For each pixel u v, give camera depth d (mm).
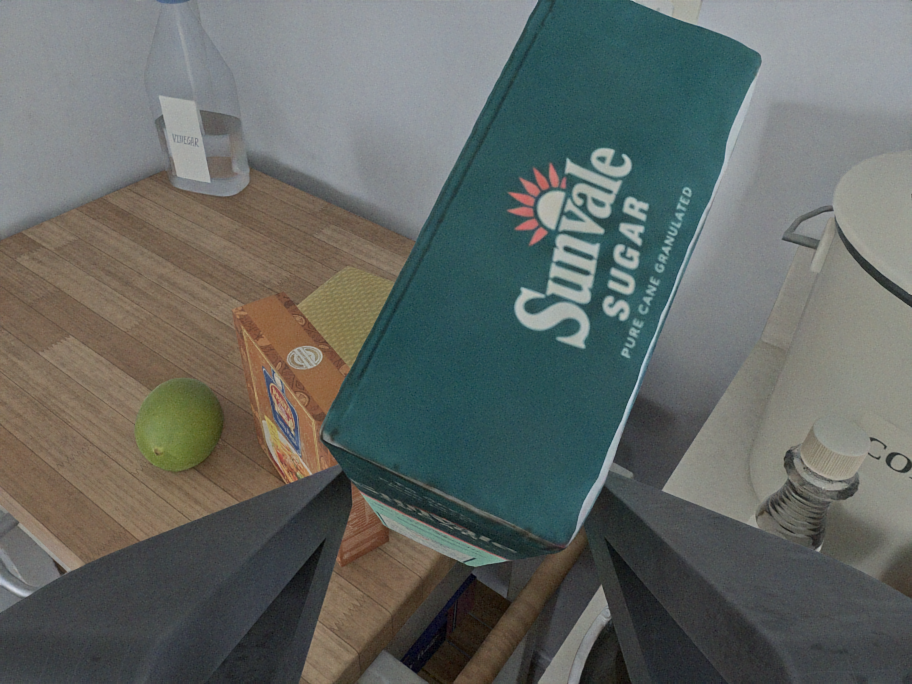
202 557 92
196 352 625
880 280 341
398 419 100
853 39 479
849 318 371
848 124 507
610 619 340
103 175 838
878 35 469
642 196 111
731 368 669
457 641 888
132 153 857
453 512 102
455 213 109
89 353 618
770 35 507
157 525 493
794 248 575
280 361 431
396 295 105
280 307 470
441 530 154
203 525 103
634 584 119
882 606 76
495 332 104
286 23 777
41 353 615
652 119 115
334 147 834
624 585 119
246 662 109
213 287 695
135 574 86
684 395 718
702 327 665
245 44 833
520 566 880
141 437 494
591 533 135
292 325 457
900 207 364
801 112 521
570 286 106
